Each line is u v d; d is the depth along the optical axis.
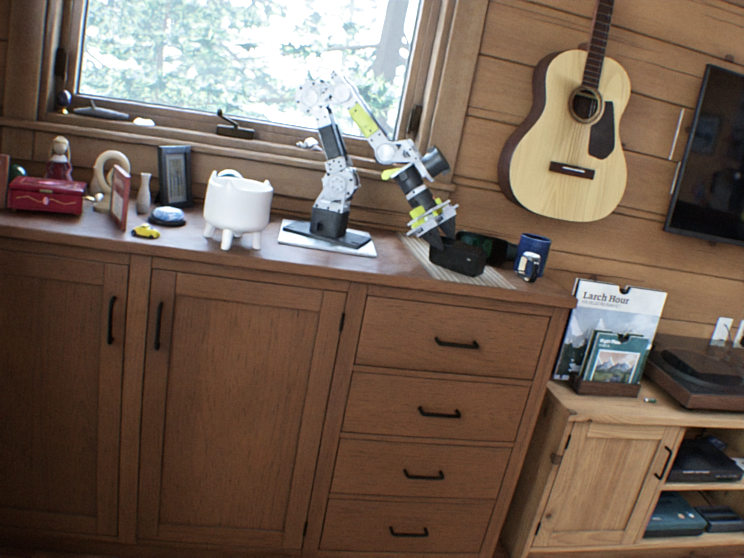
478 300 1.534
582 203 1.845
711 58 1.956
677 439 1.841
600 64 1.743
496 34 1.818
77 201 1.413
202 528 1.599
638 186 2.050
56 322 1.375
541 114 1.760
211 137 1.770
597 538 1.909
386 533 1.705
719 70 1.883
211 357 1.466
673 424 1.799
